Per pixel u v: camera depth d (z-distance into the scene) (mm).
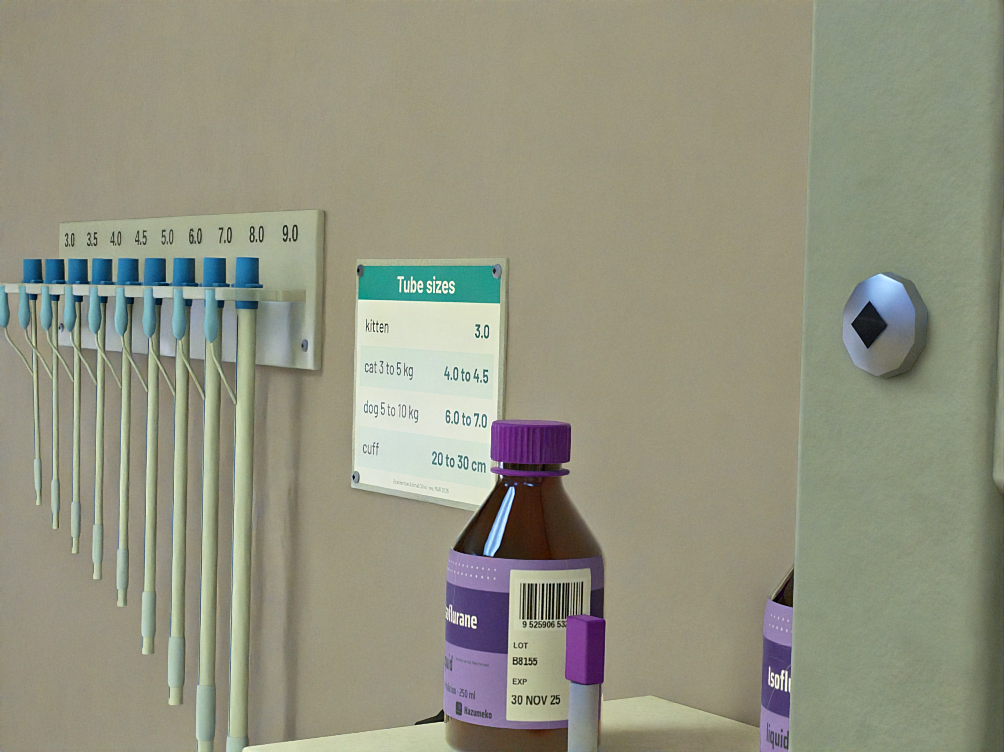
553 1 959
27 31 1577
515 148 987
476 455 1014
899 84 172
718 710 856
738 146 843
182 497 1239
